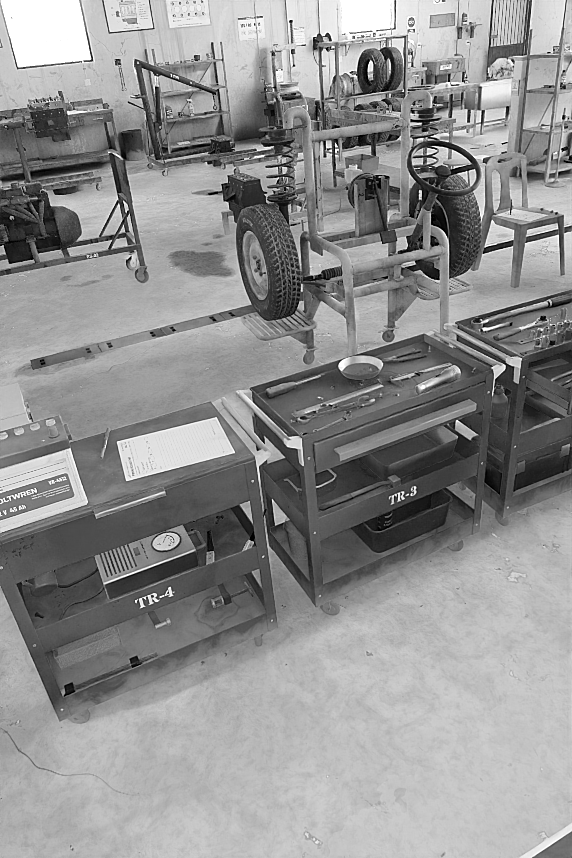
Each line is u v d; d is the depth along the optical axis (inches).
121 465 69.86
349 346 131.55
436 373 84.39
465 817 65.95
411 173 115.19
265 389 83.97
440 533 91.57
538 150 305.61
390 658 82.95
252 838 65.90
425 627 86.67
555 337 90.50
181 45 432.30
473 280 194.80
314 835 65.66
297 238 248.02
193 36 433.05
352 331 129.79
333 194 305.49
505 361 87.17
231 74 453.95
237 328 178.33
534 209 191.58
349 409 78.43
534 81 287.89
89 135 432.10
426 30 501.53
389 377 84.51
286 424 75.00
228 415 138.52
